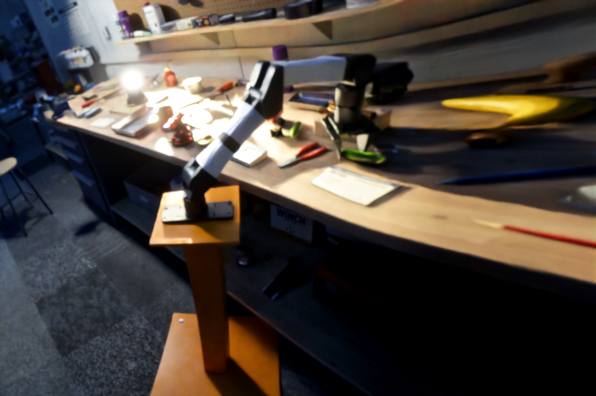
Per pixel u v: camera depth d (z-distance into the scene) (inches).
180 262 69.01
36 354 65.69
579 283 14.10
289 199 26.02
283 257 46.74
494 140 20.35
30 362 64.40
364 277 30.68
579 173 17.67
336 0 31.60
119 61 94.34
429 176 19.89
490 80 25.86
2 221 128.42
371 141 22.80
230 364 42.75
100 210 103.44
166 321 57.82
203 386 42.18
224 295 35.12
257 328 45.16
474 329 24.89
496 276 15.36
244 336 45.45
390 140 24.13
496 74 26.26
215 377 42.35
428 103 26.05
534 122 20.49
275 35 42.63
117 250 83.32
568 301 27.11
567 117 20.17
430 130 23.30
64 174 139.96
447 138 22.06
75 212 109.48
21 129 244.09
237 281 48.78
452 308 26.19
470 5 25.88
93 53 104.86
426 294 27.40
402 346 28.89
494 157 19.65
